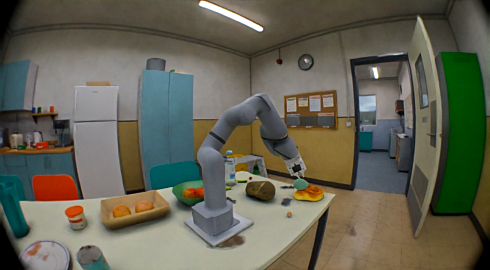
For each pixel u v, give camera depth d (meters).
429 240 0.594
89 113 1.237
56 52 1.008
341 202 1.918
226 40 2.961
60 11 0.690
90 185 1.203
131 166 2.084
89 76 1.542
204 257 0.364
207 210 0.508
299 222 0.546
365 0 1.361
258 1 1.787
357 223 1.357
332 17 1.971
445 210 0.721
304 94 2.849
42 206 0.251
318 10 1.863
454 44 0.738
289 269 0.928
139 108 2.004
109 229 0.375
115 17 1.496
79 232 0.277
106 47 1.673
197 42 2.822
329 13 1.884
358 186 2.338
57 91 1.147
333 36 2.331
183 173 1.116
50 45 0.878
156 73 1.949
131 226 0.440
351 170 2.261
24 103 0.569
